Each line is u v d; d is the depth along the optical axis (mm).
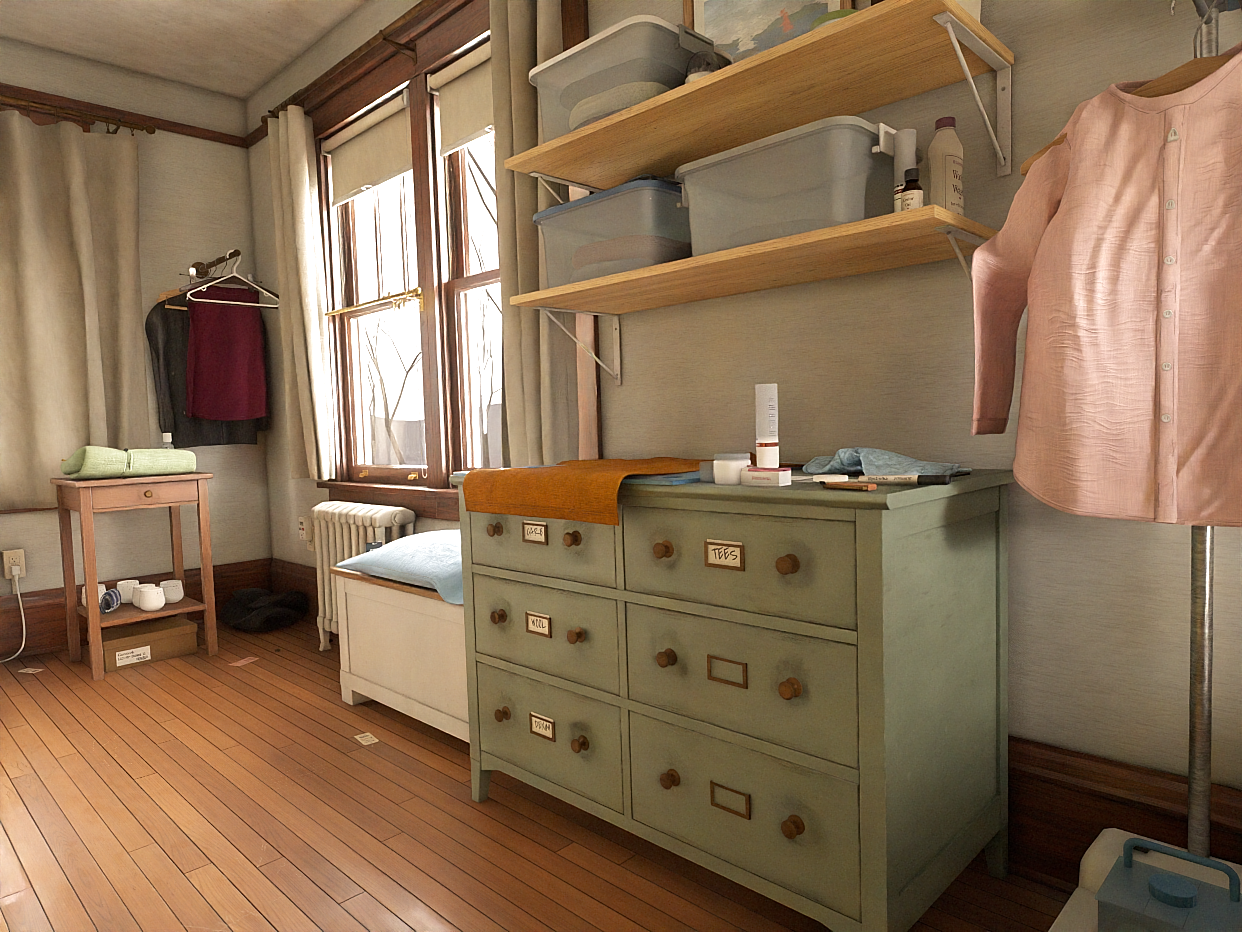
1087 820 1457
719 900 1496
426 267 2881
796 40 1383
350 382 3461
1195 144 1019
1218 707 1324
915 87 1565
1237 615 1298
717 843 1395
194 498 3221
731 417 1989
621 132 1757
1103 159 1080
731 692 1351
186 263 3791
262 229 3923
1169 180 1035
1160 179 1040
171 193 3739
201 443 3792
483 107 2633
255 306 3621
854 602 1177
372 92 3063
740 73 1476
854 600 1177
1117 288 1079
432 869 1633
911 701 1237
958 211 1434
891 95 1601
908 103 1623
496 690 1835
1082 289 1099
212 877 1629
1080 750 1476
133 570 3656
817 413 1817
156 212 3695
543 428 2212
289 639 3491
